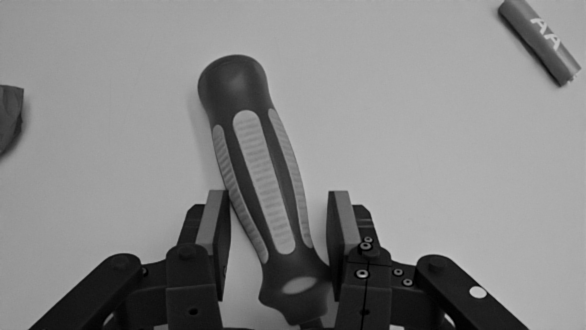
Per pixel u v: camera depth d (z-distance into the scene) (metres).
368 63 0.209
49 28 0.210
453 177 0.195
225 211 0.163
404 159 0.197
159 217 0.187
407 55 0.211
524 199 0.194
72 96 0.200
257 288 0.181
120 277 0.122
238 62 0.177
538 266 0.186
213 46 0.209
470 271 0.185
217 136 0.176
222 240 0.153
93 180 0.190
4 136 0.176
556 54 0.200
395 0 0.219
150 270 0.134
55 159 0.192
